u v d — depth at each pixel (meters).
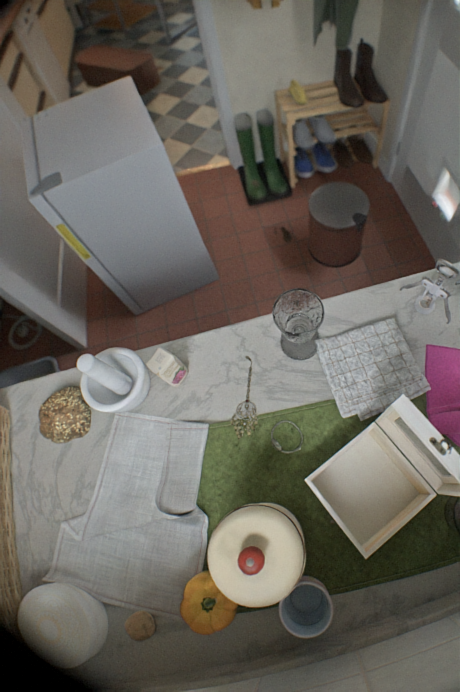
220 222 2.071
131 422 0.708
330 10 1.506
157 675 0.520
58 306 1.600
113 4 2.940
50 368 1.701
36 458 0.681
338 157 2.114
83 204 1.174
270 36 1.614
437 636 0.452
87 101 1.264
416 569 0.581
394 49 1.645
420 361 0.743
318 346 0.738
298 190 2.154
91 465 0.675
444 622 0.488
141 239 1.427
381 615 0.557
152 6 3.235
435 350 0.750
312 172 2.064
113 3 2.951
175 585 0.584
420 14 1.342
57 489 0.656
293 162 1.999
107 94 1.274
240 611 0.563
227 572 0.448
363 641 0.495
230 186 2.187
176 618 0.561
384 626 0.520
